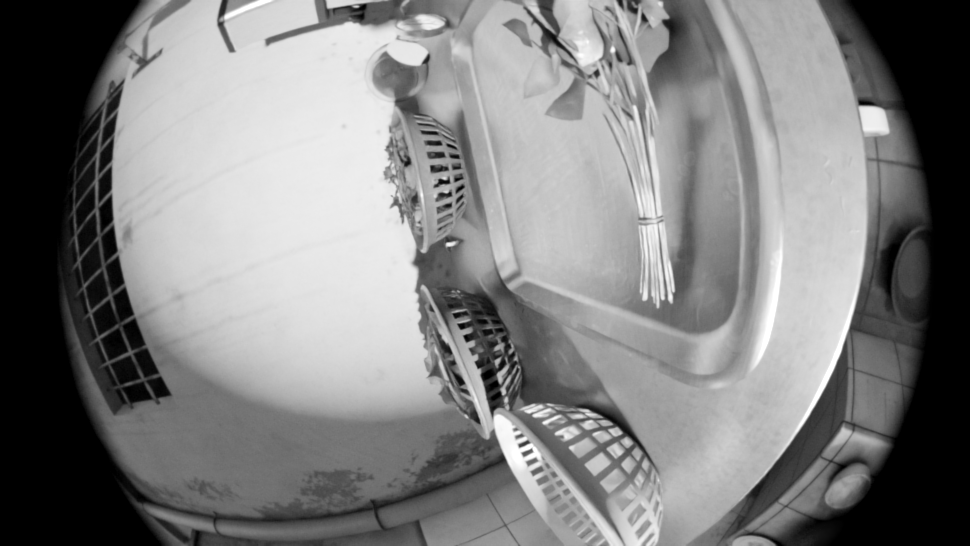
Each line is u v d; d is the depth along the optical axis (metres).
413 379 0.602
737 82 0.051
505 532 0.567
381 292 0.544
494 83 0.219
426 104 0.438
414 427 0.619
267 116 0.364
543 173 0.203
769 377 0.071
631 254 0.147
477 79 0.244
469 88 0.249
